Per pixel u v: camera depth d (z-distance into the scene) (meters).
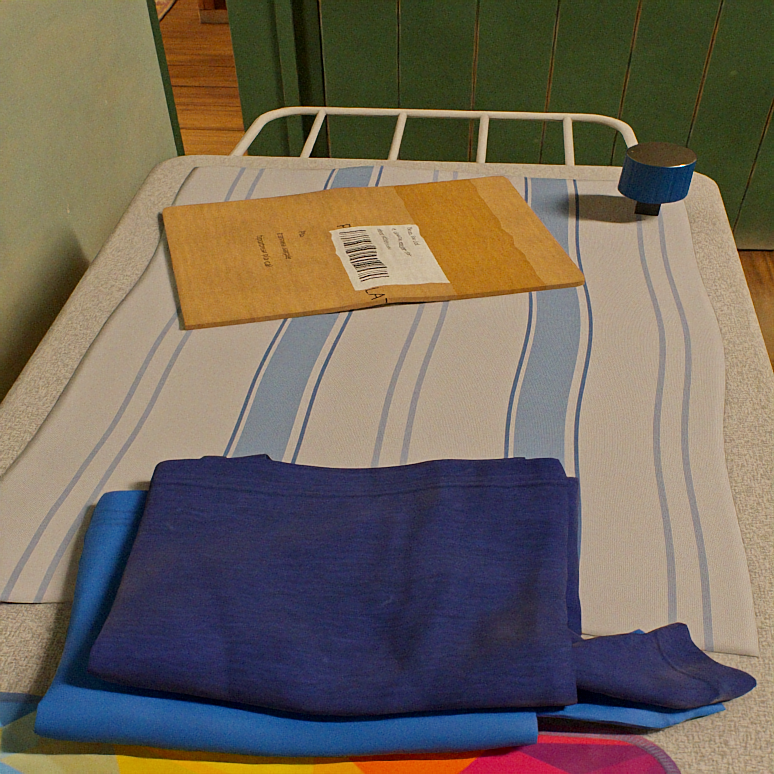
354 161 0.721
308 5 1.820
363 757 0.356
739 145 1.956
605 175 0.703
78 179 0.815
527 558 0.408
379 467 0.463
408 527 0.421
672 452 0.480
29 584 0.417
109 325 0.563
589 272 0.605
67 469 0.471
